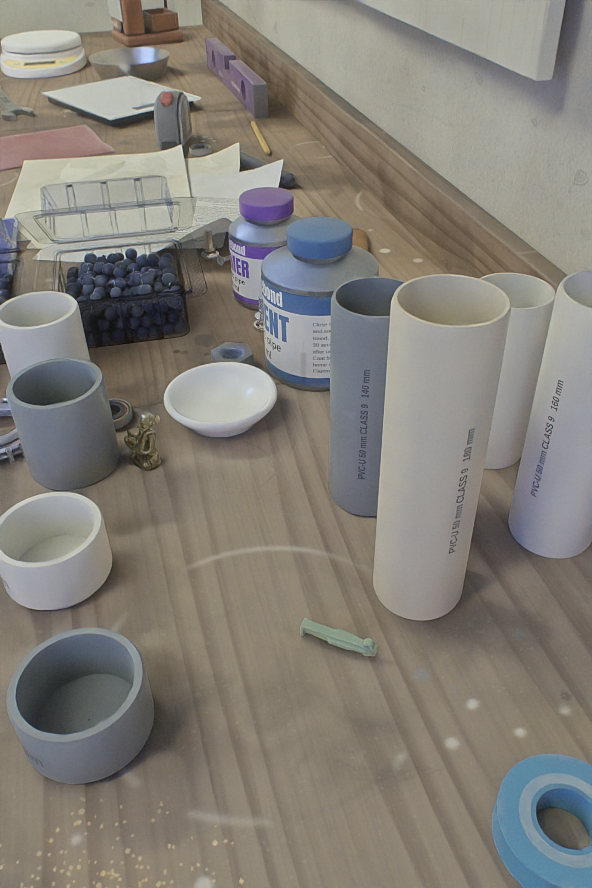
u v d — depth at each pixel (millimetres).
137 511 481
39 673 354
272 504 484
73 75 1444
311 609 416
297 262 546
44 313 588
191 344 644
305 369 571
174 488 498
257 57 1357
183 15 2276
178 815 328
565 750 349
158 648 398
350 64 967
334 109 992
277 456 522
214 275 748
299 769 344
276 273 547
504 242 630
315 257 536
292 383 585
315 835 321
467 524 373
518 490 440
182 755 350
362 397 418
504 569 437
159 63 1381
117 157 1039
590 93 522
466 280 333
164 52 1441
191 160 1027
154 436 505
